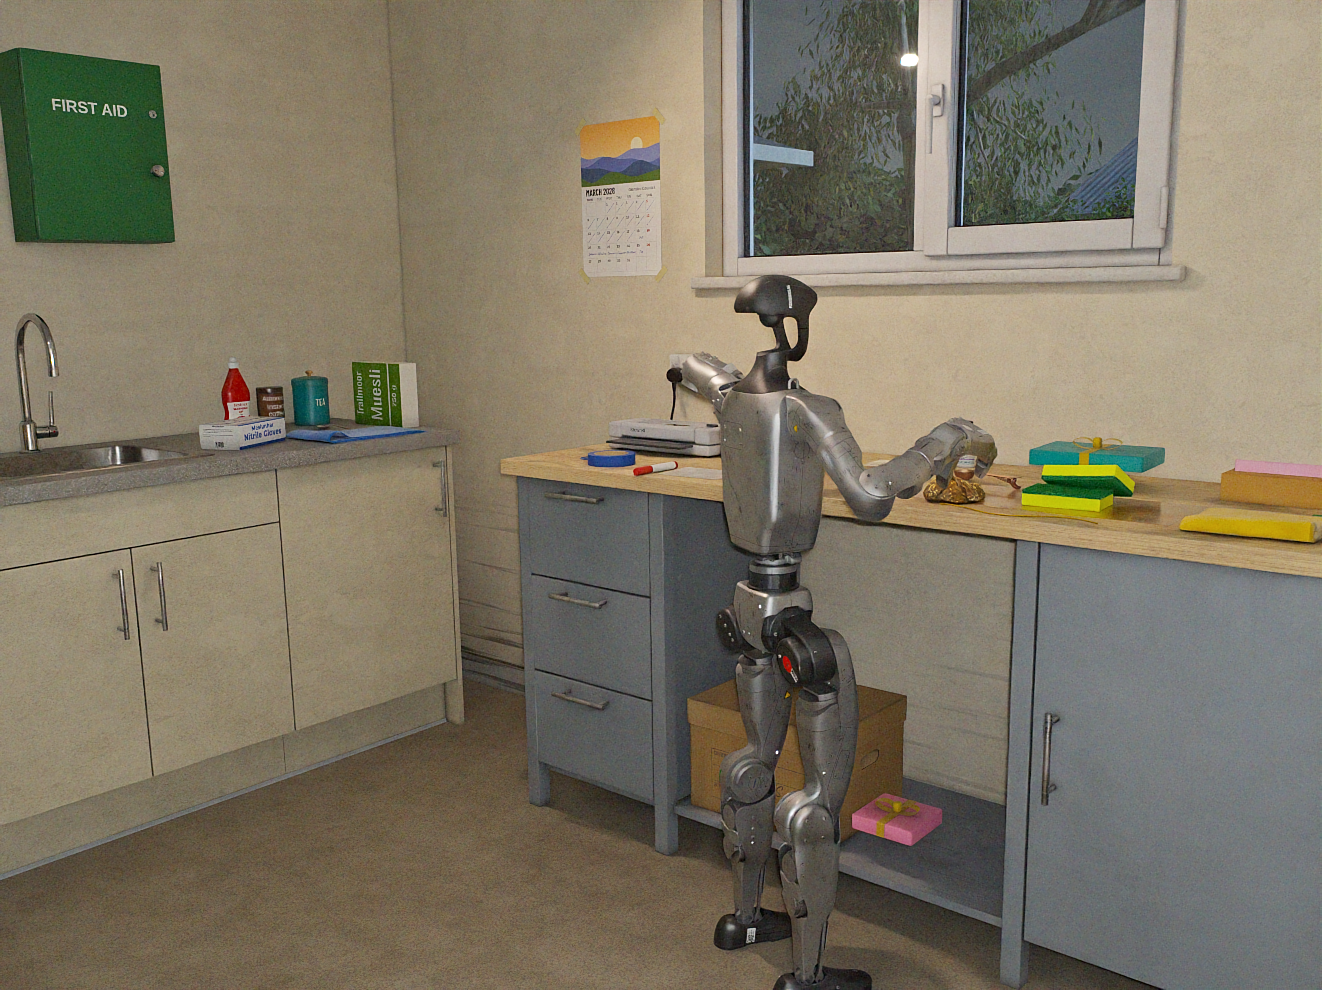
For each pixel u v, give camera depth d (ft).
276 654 10.358
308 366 12.475
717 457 9.509
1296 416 7.593
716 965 7.705
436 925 8.253
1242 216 7.626
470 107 12.125
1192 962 6.632
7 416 10.303
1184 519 6.418
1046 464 7.780
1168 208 8.142
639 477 8.647
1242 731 6.275
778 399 6.685
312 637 10.616
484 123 12.026
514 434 12.419
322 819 9.954
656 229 10.773
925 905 8.404
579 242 11.418
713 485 8.209
